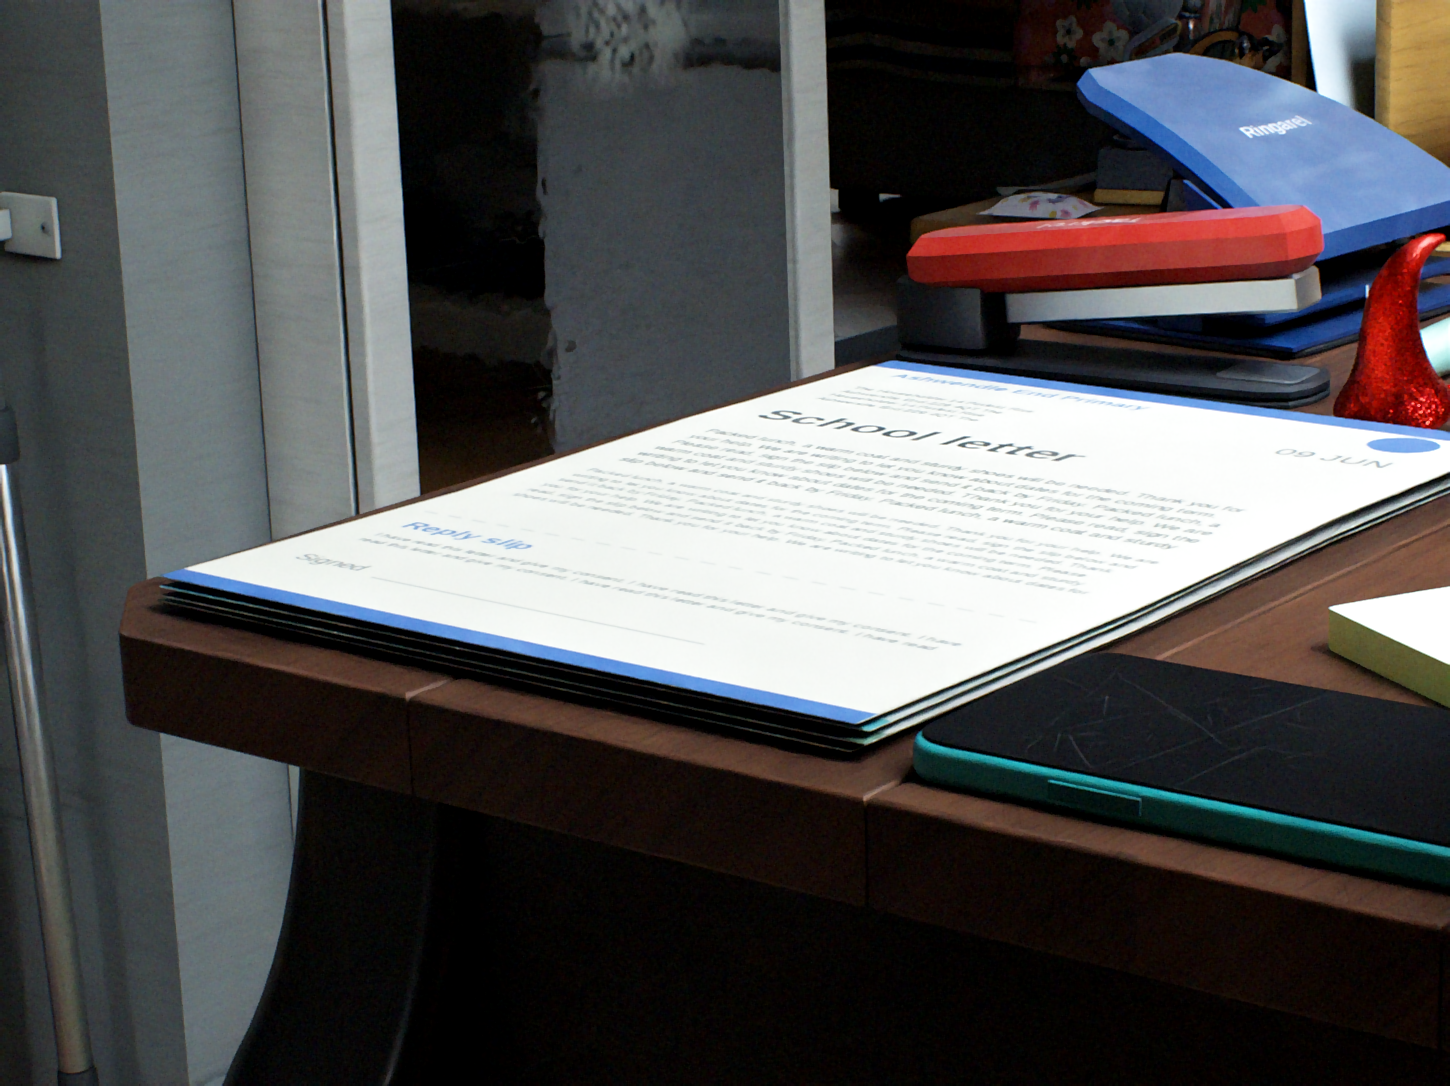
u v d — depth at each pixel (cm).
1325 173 108.1
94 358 217.6
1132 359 102.5
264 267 221.8
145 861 226.0
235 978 230.6
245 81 219.0
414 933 81.3
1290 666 73.9
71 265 216.9
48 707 228.8
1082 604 76.7
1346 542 83.7
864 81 632.4
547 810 72.2
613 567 81.0
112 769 226.0
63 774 229.4
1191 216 99.9
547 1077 81.4
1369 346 93.6
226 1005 230.2
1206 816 63.2
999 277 102.3
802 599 77.7
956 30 612.8
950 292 103.6
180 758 223.7
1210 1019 68.7
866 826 66.8
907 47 620.7
